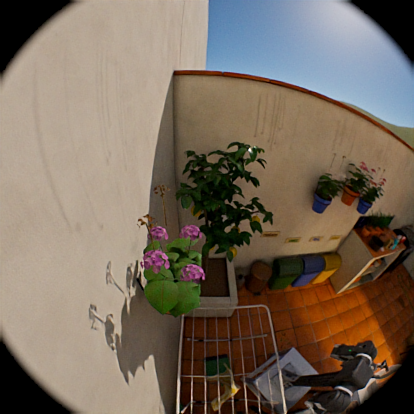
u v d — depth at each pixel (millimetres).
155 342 586
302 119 925
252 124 968
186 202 633
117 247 367
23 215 109
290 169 1156
